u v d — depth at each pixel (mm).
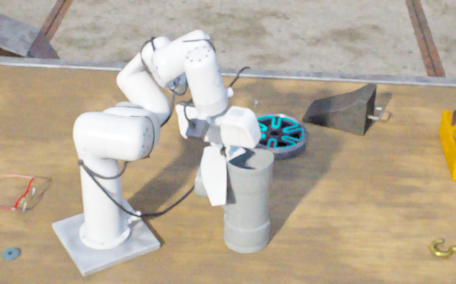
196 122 1819
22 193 2216
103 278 1941
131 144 1857
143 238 2040
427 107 2641
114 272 1960
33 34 2982
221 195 1920
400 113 2606
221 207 2180
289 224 2125
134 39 4252
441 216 2165
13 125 2504
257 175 1920
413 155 2406
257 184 1932
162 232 2088
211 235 2082
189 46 1832
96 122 1877
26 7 4565
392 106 2642
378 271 1980
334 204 2200
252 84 2748
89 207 1970
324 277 1958
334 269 1983
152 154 2385
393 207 2194
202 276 1954
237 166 2032
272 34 4333
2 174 2288
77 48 4154
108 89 2701
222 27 4394
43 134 2464
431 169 2347
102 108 2598
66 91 2685
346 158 2386
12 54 2955
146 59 2099
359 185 2275
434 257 2027
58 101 2630
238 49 4178
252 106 2626
